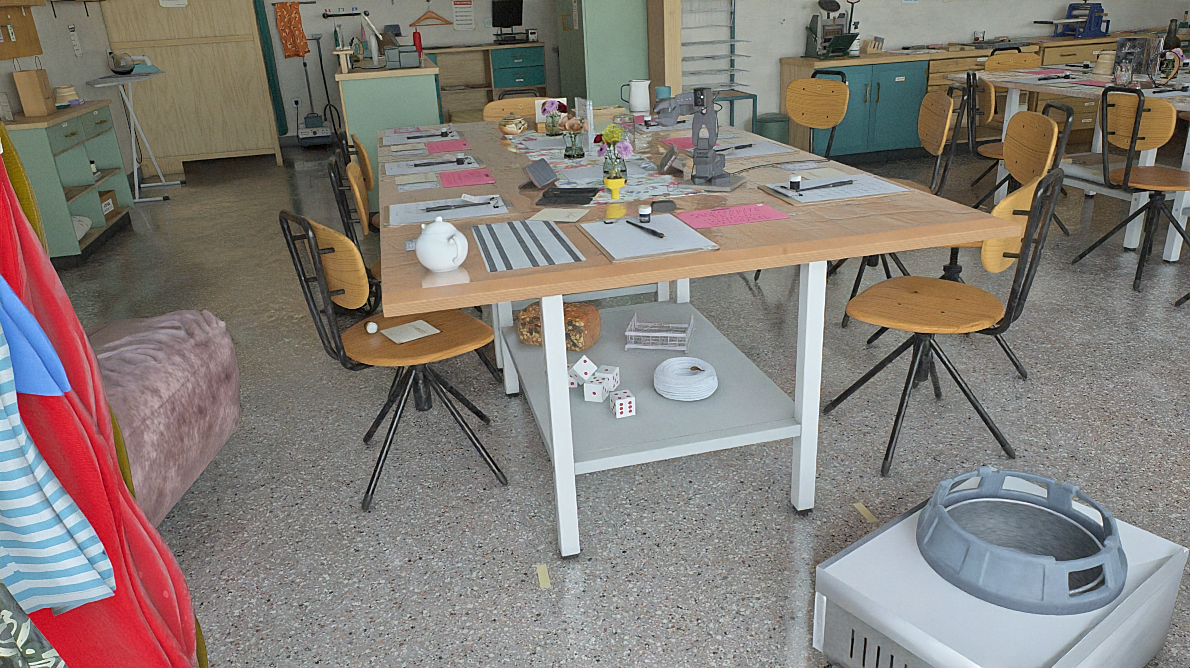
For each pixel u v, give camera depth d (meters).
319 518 2.283
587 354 2.563
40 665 0.834
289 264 4.570
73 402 1.037
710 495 2.292
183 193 6.534
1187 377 2.800
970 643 1.406
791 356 3.117
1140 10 6.978
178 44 6.960
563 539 2.034
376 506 2.324
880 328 3.125
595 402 2.260
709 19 6.146
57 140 4.575
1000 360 2.995
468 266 1.787
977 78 4.493
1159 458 2.352
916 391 2.804
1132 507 2.146
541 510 2.266
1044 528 1.722
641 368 2.449
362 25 8.045
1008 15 6.707
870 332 3.291
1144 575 1.541
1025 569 1.459
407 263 1.830
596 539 2.133
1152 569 1.555
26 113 4.684
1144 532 1.657
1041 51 6.251
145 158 7.207
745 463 2.436
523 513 2.257
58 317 1.032
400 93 5.028
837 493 2.270
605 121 3.692
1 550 0.940
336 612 1.925
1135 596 1.486
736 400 2.230
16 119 4.613
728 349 2.545
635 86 3.896
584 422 2.158
